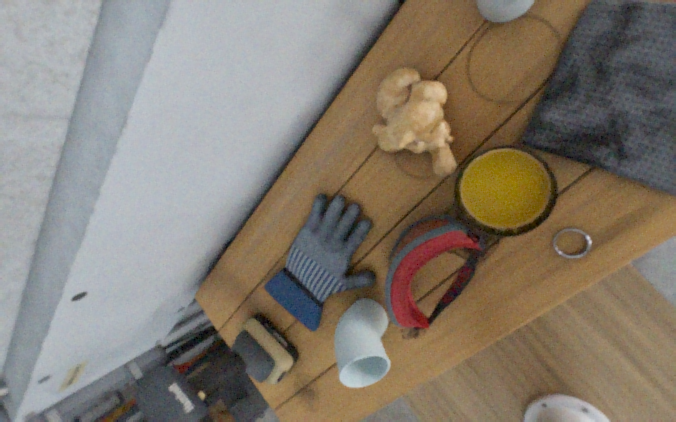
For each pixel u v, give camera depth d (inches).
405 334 18.78
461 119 15.52
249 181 20.39
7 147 12.16
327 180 19.69
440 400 23.92
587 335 18.78
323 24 14.02
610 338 18.27
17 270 17.19
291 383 23.96
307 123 19.86
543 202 11.69
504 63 14.32
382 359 16.98
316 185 20.13
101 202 12.95
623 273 17.52
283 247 22.24
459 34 14.99
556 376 19.91
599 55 12.39
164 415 16.58
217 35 10.81
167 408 16.73
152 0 9.52
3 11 9.29
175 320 32.01
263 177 21.33
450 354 17.65
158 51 9.82
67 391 26.32
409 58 16.24
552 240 14.50
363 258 19.37
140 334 28.04
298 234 20.41
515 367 20.99
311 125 20.43
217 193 18.77
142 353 34.66
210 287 26.78
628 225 13.14
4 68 10.30
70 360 22.21
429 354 18.25
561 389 19.89
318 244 19.94
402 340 18.94
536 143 13.74
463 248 16.41
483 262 16.07
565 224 14.17
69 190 13.93
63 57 11.19
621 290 17.68
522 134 14.41
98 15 10.96
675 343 16.93
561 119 13.24
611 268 13.63
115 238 15.35
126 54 10.52
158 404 16.81
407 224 17.67
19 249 16.21
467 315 16.87
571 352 19.31
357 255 19.50
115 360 28.69
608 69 12.33
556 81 13.14
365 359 17.80
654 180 12.18
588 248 13.77
